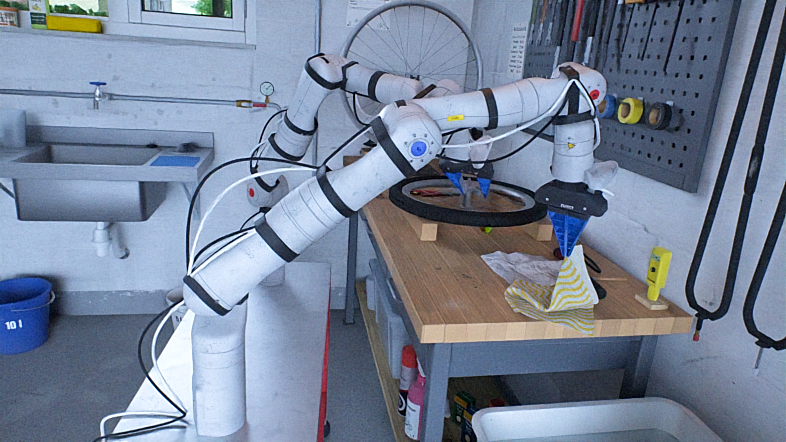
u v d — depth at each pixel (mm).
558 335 1094
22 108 2396
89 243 2622
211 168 2628
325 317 1439
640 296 1201
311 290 1593
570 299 1106
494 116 886
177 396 1077
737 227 957
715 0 1094
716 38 1092
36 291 2504
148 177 2101
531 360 1201
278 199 1545
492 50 2372
